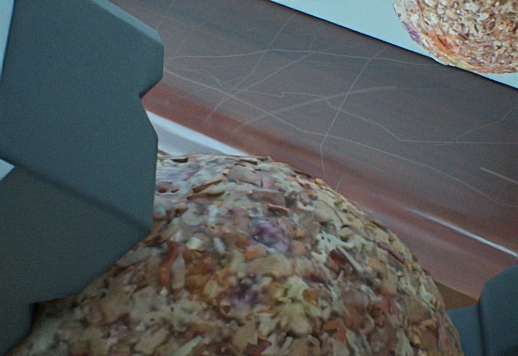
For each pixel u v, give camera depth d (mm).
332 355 72
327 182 238
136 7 278
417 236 229
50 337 73
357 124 243
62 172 64
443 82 246
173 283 72
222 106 253
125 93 71
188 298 72
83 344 72
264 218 76
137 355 70
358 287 76
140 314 71
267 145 245
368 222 82
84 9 72
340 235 78
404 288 79
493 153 232
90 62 70
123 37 73
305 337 72
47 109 66
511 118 237
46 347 73
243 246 74
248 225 75
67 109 67
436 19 192
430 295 81
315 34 262
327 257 76
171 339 71
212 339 71
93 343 71
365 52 256
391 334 75
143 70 73
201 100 255
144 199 67
